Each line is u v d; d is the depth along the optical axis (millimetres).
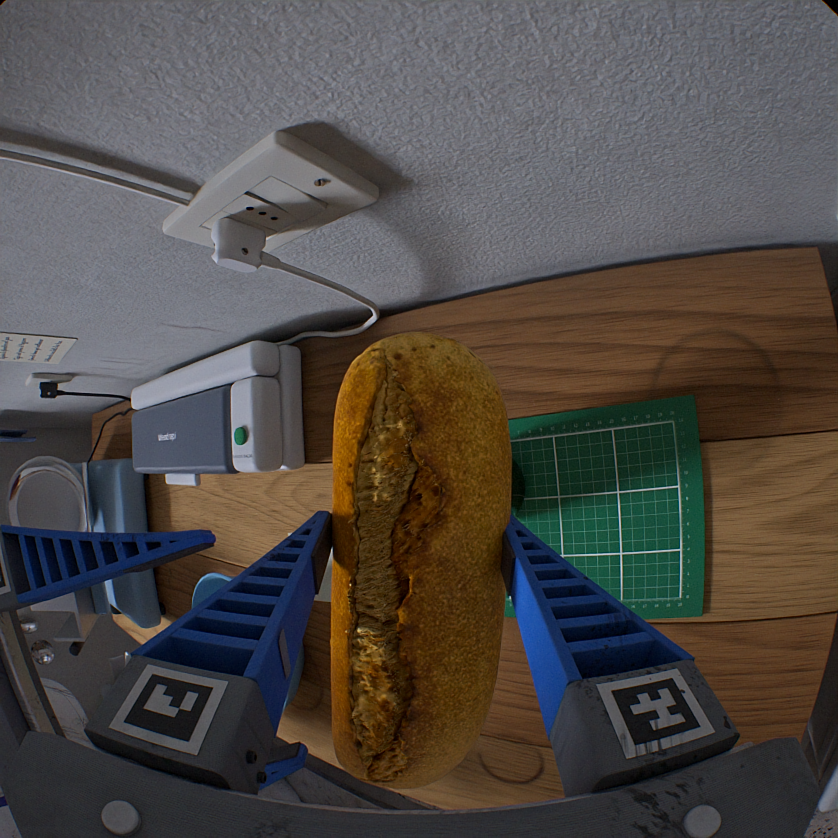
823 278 227
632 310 322
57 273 254
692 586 288
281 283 365
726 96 124
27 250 207
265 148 172
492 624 131
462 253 331
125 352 513
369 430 131
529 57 128
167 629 79
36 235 195
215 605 92
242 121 157
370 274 365
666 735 52
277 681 80
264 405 460
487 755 381
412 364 135
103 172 163
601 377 338
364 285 390
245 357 462
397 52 127
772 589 252
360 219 268
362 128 176
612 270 330
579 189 231
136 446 636
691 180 203
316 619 511
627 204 243
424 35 118
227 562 620
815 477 237
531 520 366
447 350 140
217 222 227
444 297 436
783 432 255
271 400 469
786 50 78
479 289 416
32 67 76
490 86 148
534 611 96
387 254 326
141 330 435
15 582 102
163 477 733
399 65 135
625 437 324
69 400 817
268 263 260
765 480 262
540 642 88
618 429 327
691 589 288
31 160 124
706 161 180
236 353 472
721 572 278
